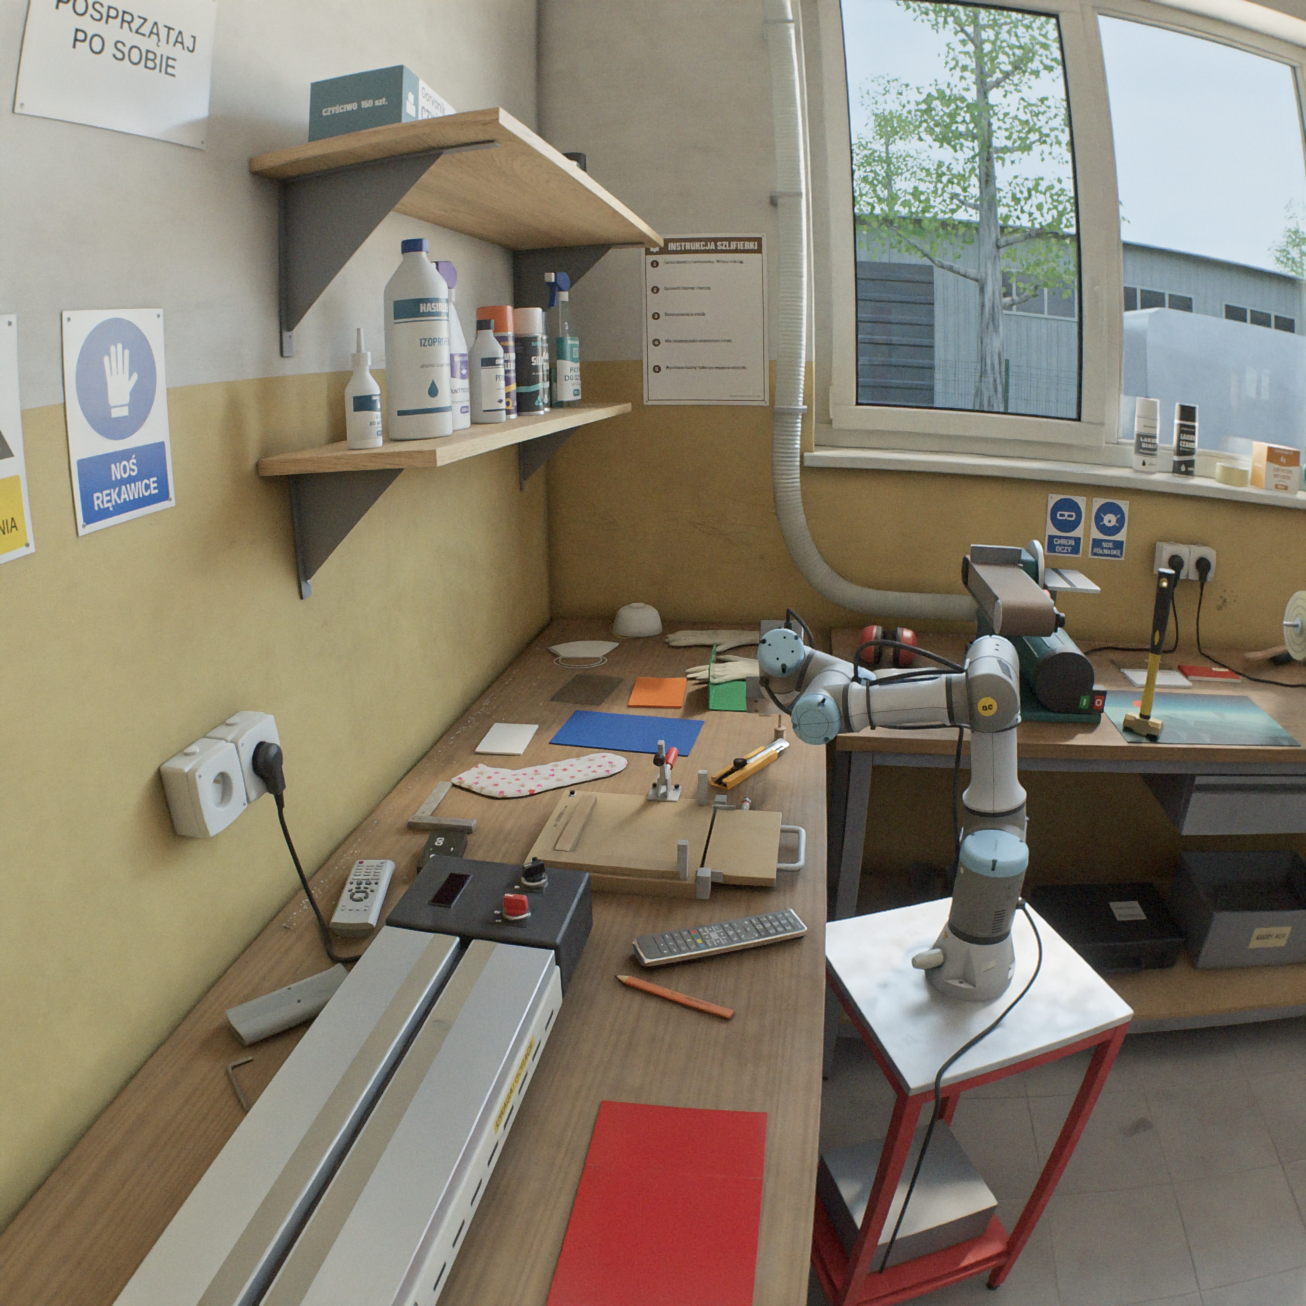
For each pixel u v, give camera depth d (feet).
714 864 3.572
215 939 2.982
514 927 2.824
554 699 5.596
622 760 4.664
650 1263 1.829
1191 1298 3.431
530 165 3.277
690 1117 2.336
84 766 2.317
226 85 2.507
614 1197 2.049
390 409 3.511
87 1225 1.714
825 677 3.696
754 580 7.040
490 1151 2.079
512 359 4.598
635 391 6.723
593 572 7.276
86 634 2.317
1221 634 6.343
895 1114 3.081
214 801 2.825
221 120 2.542
